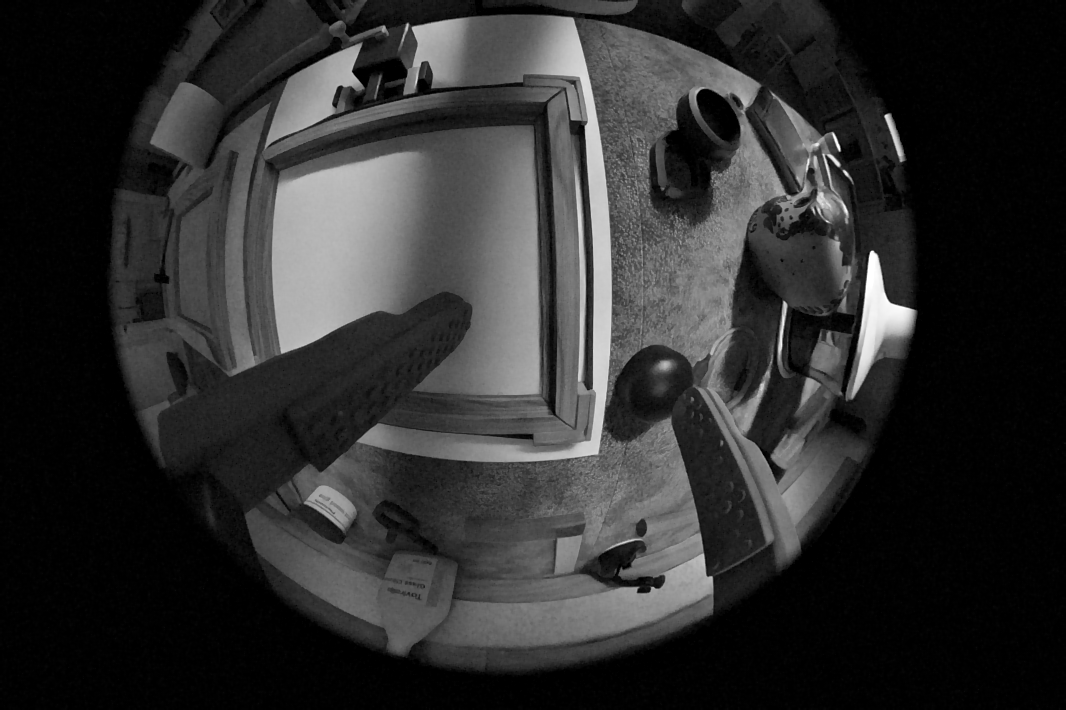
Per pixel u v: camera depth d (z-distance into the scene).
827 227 0.069
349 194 0.162
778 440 0.167
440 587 0.107
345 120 0.142
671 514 0.159
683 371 0.134
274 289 0.163
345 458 0.169
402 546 0.169
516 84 0.151
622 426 0.168
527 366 0.162
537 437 0.142
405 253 0.162
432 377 0.162
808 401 0.162
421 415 0.142
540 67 0.161
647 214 0.167
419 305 0.059
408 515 0.164
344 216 0.162
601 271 0.162
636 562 0.160
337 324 0.162
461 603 0.117
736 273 0.167
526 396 0.158
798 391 0.167
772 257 0.129
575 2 0.272
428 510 0.169
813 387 0.166
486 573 0.169
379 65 0.136
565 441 0.142
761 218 0.141
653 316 0.168
